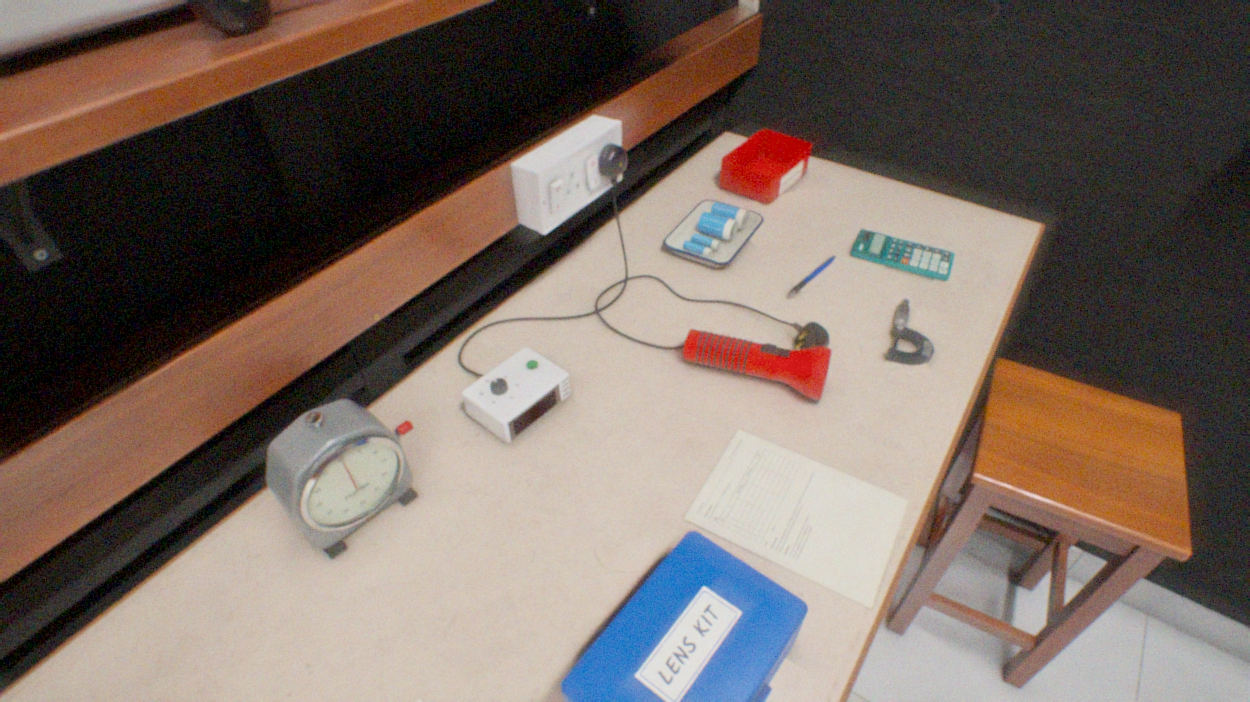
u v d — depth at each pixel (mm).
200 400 595
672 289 1018
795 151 1276
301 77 616
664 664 544
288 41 399
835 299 1005
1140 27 929
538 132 859
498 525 727
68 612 657
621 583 677
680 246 1104
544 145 849
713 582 597
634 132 1021
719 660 547
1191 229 1036
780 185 1197
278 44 395
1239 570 1323
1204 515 1300
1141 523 1004
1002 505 1114
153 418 565
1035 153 1103
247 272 645
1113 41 956
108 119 338
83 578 630
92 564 632
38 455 500
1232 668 1420
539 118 890
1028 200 1153
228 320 596
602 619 650
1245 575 1322
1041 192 1133
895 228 1145
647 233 1136
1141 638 1471
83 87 346
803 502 744
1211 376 1144
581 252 1097
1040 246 1187
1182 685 1397
